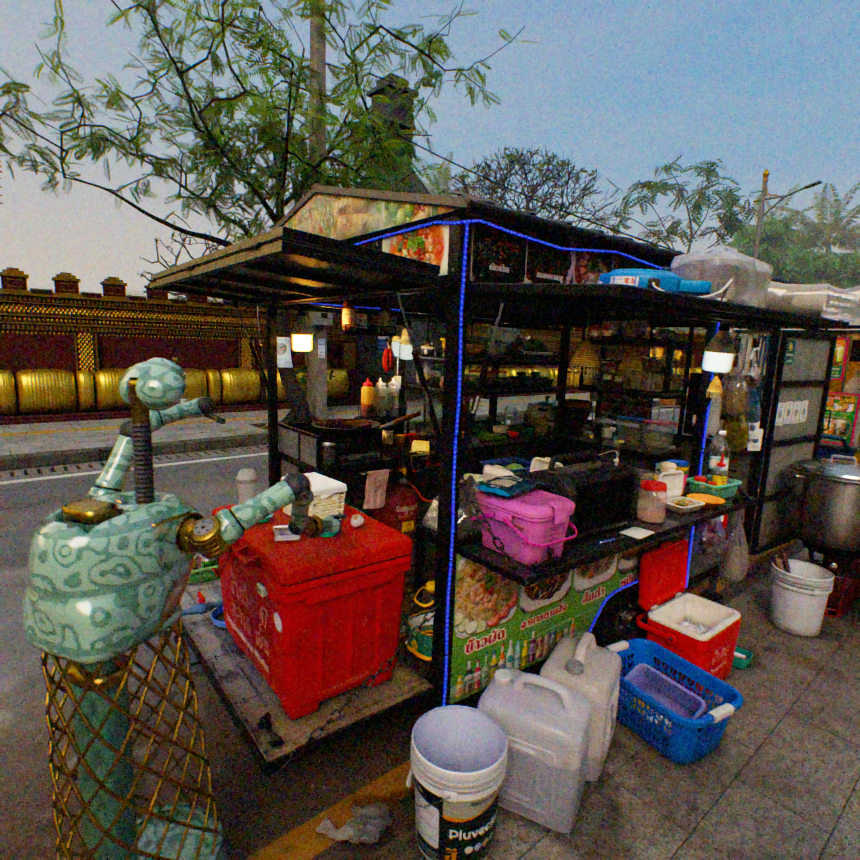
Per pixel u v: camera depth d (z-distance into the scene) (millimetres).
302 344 2942
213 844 1465
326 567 1671
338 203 2184
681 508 2325
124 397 1263
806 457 3781
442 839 1621
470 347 3267
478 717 1824
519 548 1737
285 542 1795
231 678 1956
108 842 1256
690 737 2048
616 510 2092
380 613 1853
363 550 1757
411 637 1803
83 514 1131
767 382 3311
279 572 1604
